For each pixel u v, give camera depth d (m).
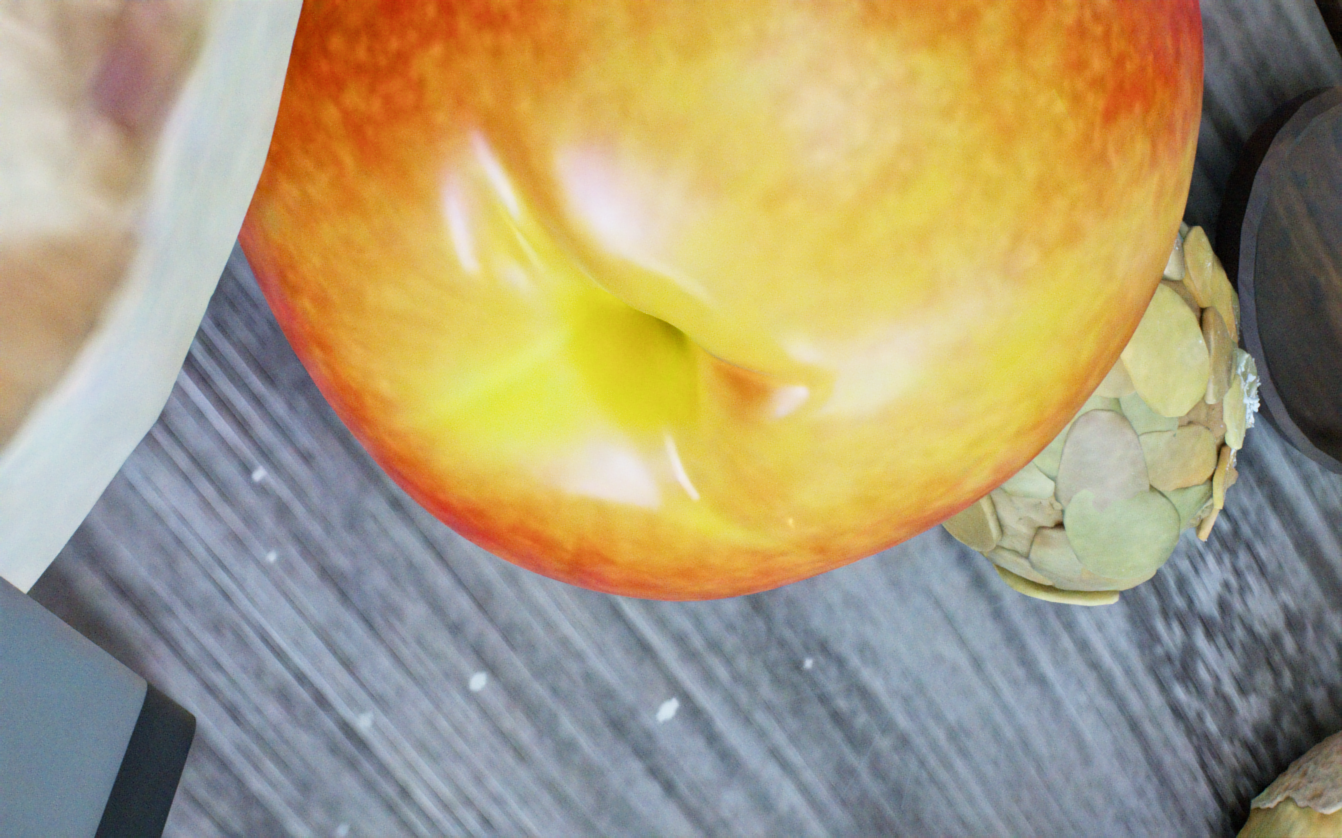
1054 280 0.195
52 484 0.146
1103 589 0.289
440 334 0.197
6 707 0.070
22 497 0.144
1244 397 0.279
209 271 0.152
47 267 0.137
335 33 0.192
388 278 0.195
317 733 0.260
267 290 0.209
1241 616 0.332
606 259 0.188
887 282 0.189
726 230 0.186
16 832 0.066
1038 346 0.197
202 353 0.244
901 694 0.302
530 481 0.204
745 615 0.287
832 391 0.193
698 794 0.289
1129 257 0.201
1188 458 0.272
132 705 0.074
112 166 0.138
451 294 0.194
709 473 0.201
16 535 0.147
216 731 0.254
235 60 0.144
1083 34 0.192
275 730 0.257
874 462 0.198
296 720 0.259
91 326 0.139
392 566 0.261
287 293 0.205
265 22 0.147
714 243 0.186
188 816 0.254
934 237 0.189
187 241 0.146
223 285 0.244
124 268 0.140
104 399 0.144
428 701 0.267
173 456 0.245
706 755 0.288
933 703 0.305
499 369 0.198
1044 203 0.192
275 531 0.253
